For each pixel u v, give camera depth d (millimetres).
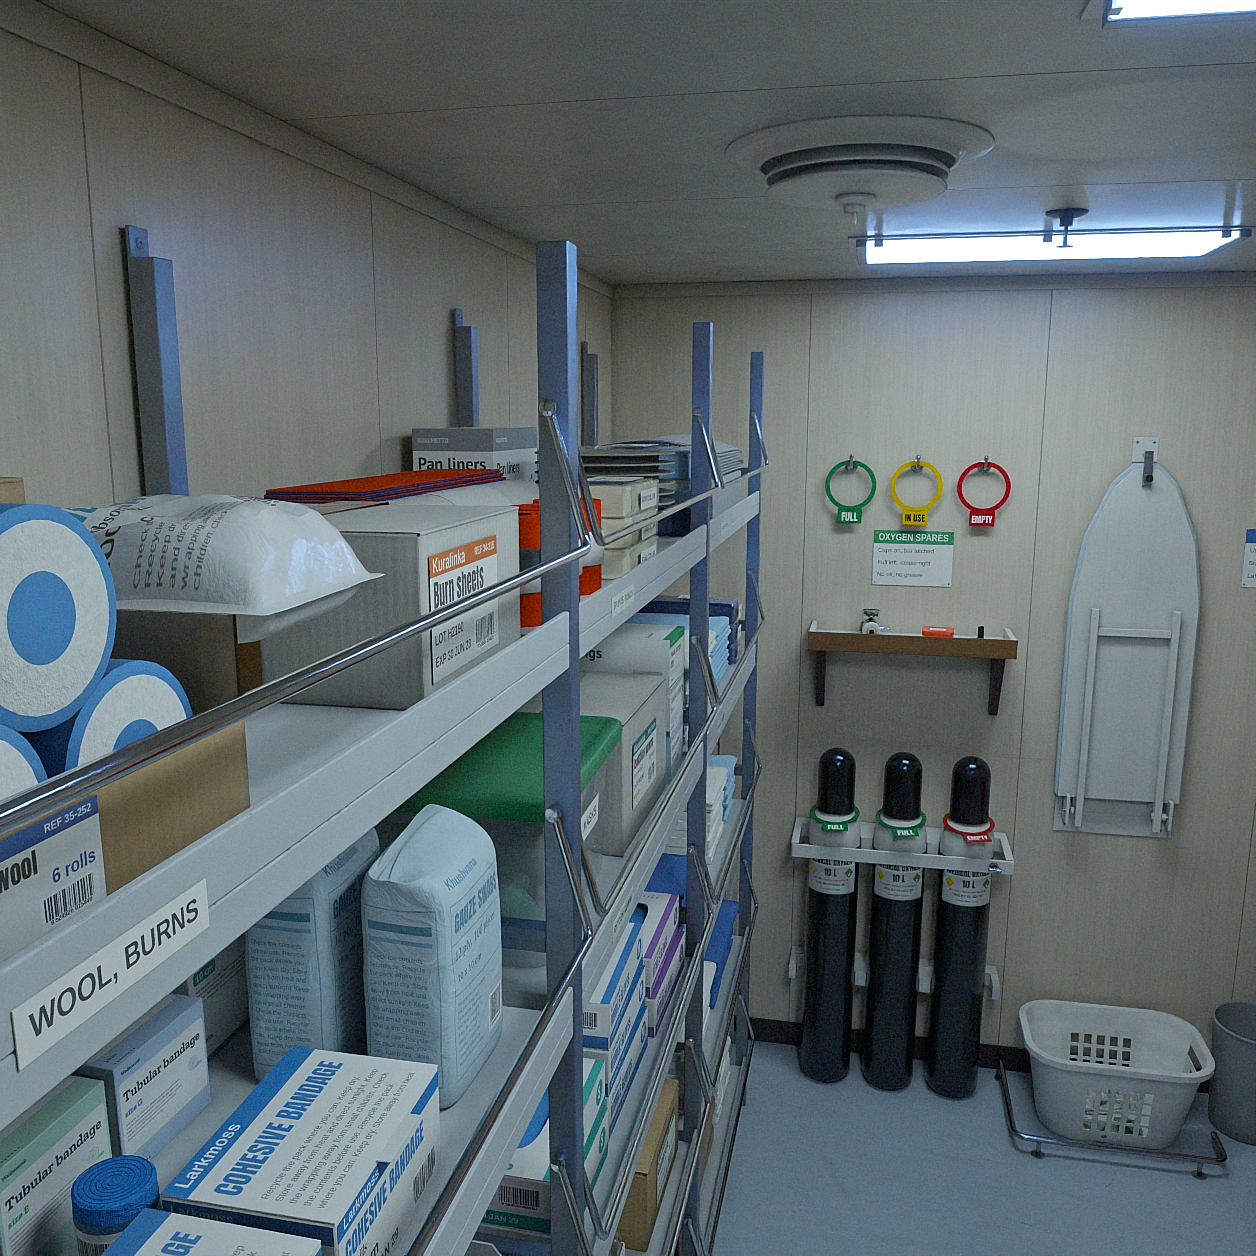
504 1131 888
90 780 357
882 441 2892
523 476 1782
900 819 2902
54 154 959
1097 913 2997
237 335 1250
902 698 3005
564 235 2155
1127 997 3022
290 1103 801
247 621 594
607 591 1161
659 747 1690
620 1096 1537
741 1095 2669
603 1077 1429
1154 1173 2697
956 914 2893
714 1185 2490
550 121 1318
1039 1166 2726
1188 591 2757
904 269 2642
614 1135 1493
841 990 3011
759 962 3242
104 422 1039
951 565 2909
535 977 1164
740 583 3045
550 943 1084
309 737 720
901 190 1430
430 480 1315
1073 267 2589
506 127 1346
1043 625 2889
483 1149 844
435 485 1331
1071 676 2858
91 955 397
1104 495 2797
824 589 2997
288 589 618
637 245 2281
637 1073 1635
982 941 2911
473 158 1508
